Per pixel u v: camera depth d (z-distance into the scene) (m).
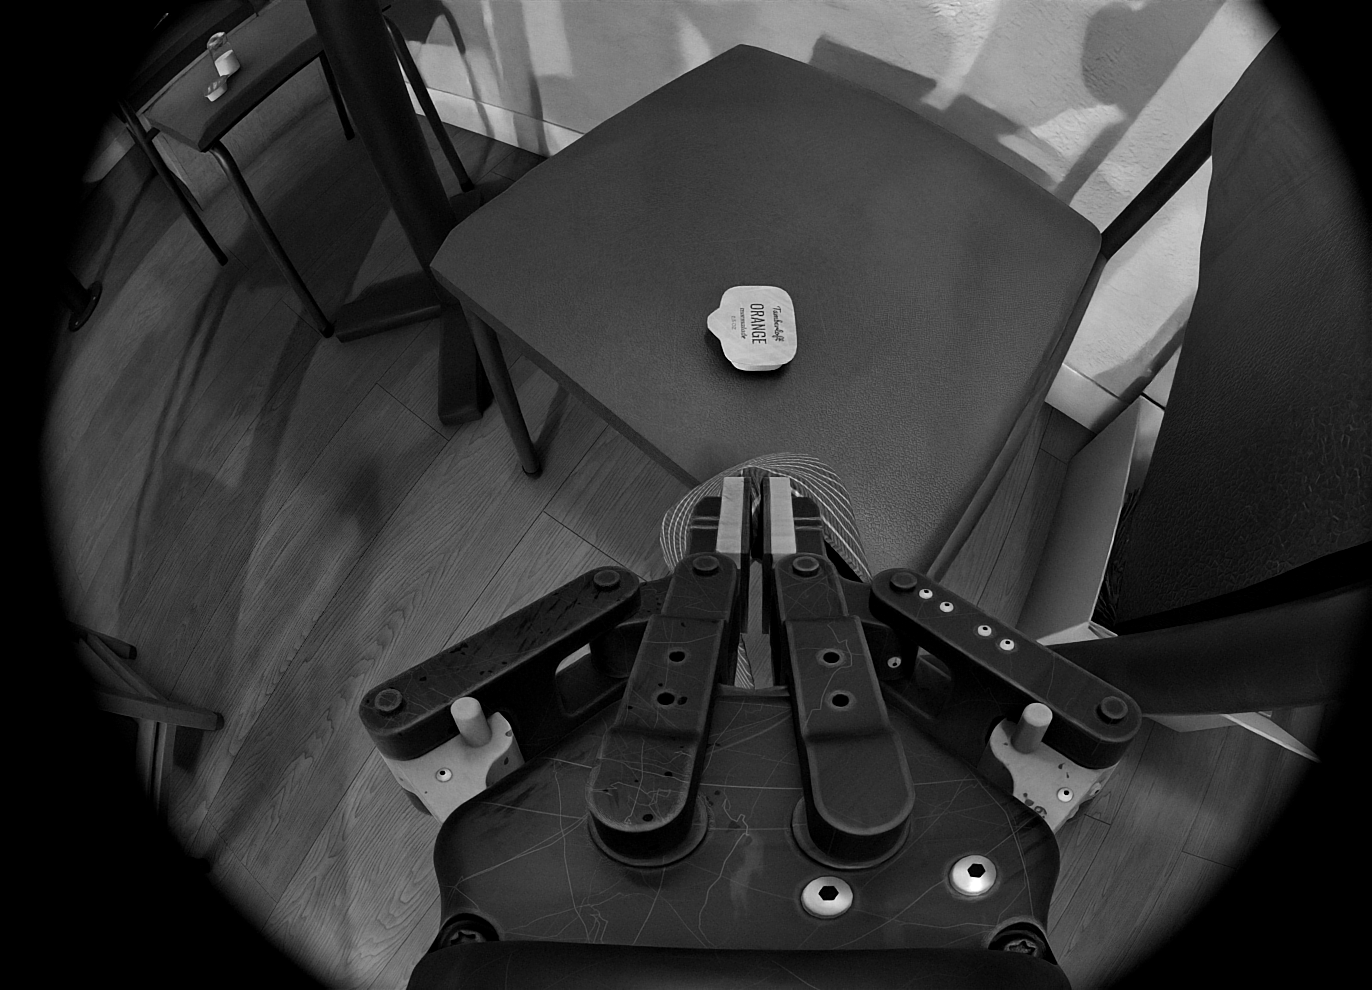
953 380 0.344
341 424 0.826
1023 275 0.383
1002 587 0.739
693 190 0.408
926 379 0.343
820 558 0.120
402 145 0.608
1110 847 0.559
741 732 0.081
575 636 0.101
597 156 0.426
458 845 0.059
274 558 0.725
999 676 0.085
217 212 1.079
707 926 0.051
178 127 0.535
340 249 0.992
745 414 0.326
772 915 0.053
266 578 0.710
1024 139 0.571
